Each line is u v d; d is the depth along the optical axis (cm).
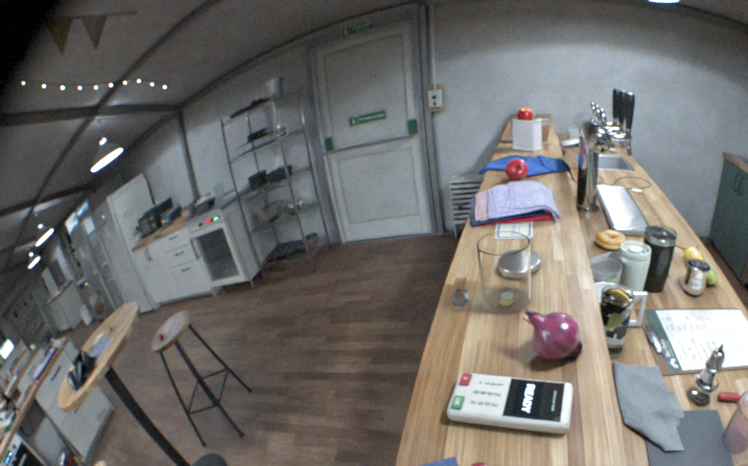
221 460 153.7
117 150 111.4
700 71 220.5
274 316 249.0
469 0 181.2
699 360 82.4
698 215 318.0
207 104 190.5
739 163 237.9
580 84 239.1
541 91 244.0
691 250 109.8
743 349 85.1
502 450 48.6
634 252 88.5
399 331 232.2
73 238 157.5
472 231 92.9
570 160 196.9
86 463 116.9
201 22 79.0
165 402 180.2
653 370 80.6
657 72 226.3
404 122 254.3
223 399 187.2
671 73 225.5
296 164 266.7
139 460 140.1
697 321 92.4
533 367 59.1
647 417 70.1
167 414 172.6
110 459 131.6
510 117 237.6
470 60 222.3
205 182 252.2
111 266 213.2
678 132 263.2
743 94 228.3
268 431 173.1
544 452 48.4
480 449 48.7
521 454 48.2
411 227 323.9
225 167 248.3
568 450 48.6
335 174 278.2
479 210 97.6
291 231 315.5
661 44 207.5
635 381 77.7
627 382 77.7
